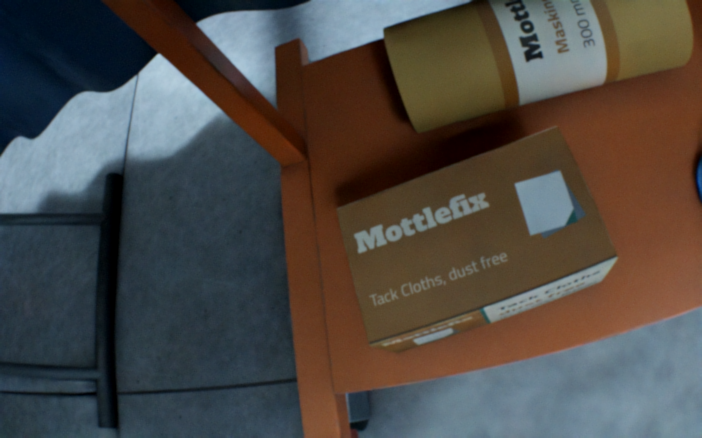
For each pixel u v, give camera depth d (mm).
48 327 786
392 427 513
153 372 657
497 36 377
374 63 549
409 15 712
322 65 577
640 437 404
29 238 907
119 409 658
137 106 891
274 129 477
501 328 398
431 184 381
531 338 385
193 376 630
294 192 530
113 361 694
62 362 741
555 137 355
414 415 509
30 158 1024
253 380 595
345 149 520
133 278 734
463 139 473
